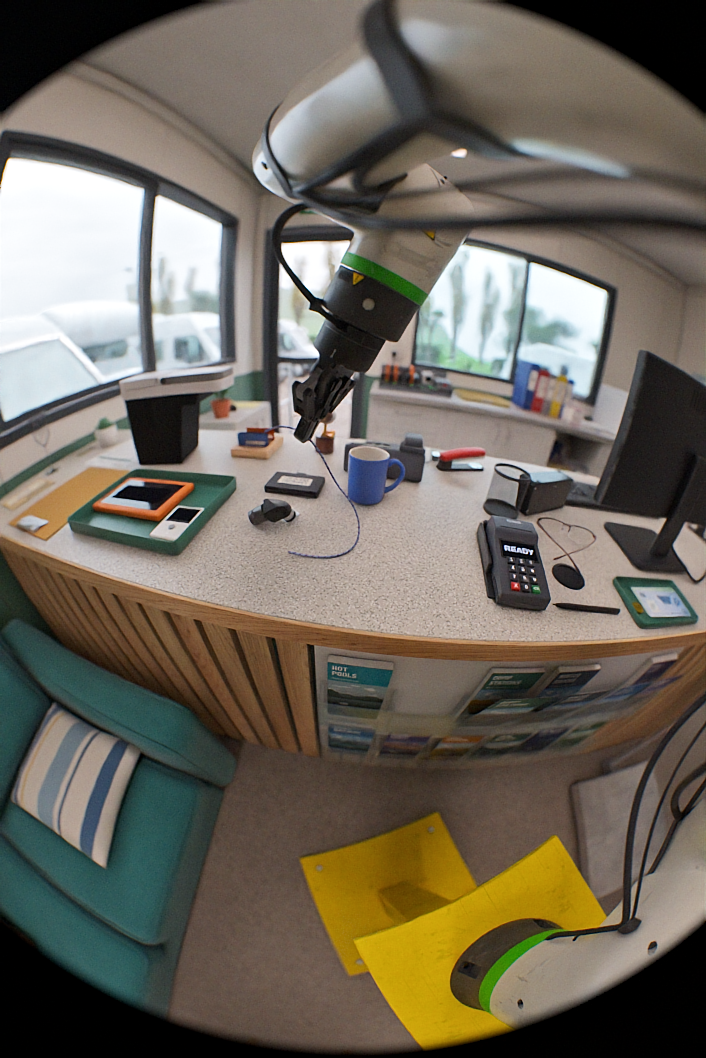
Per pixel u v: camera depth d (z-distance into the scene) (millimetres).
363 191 122
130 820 350
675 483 408
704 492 398
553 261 1523
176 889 264
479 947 89
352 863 572
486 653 351
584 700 392
